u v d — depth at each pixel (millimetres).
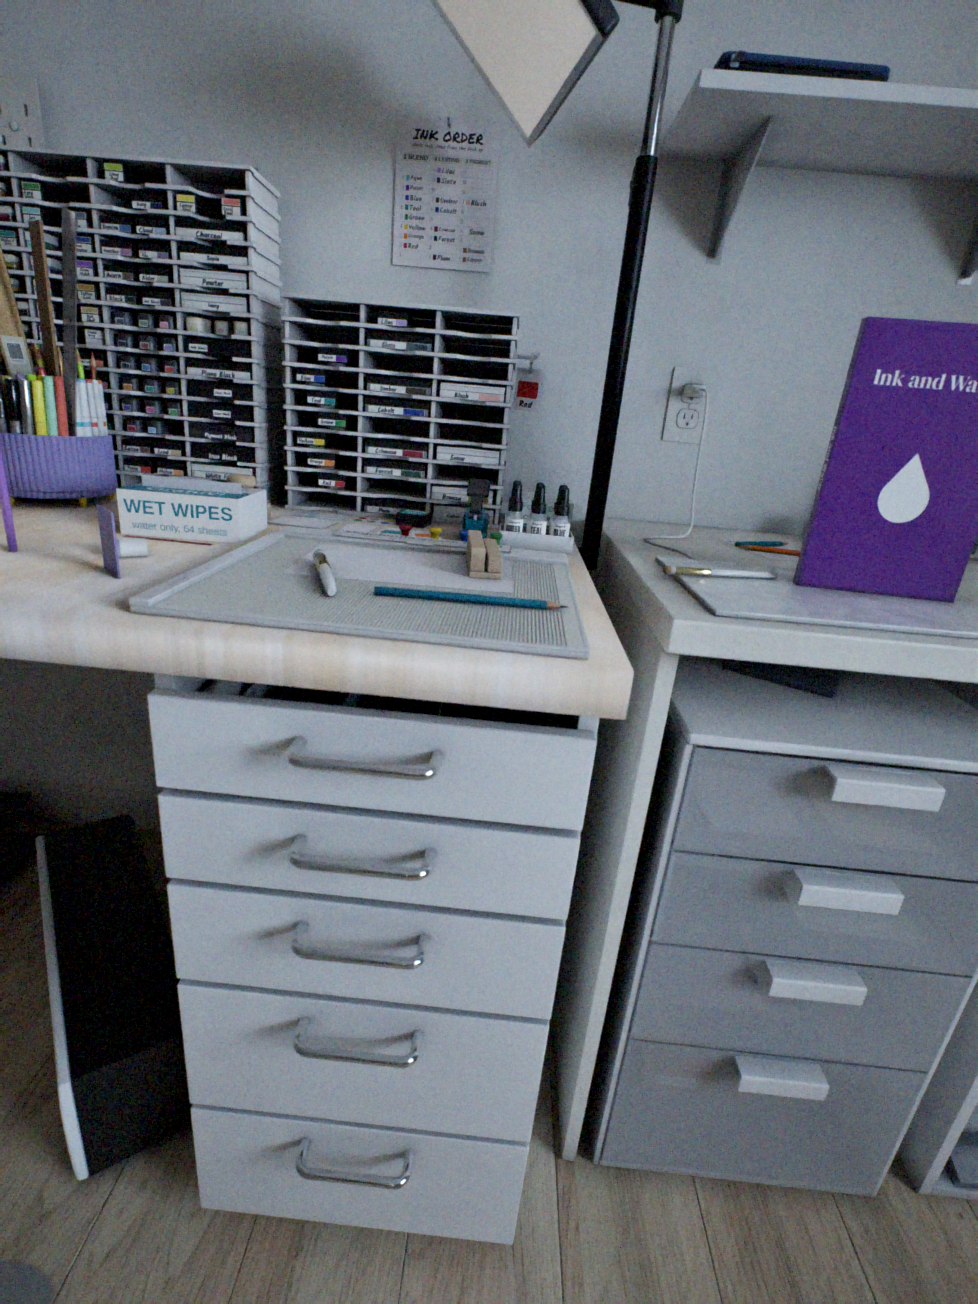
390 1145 676
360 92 938
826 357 1023
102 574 575
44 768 1375
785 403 1049
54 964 862
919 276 978
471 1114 653
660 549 871
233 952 595
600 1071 855
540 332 1033
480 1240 723
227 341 974
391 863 551
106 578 565
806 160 909
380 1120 663
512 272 1006
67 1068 734
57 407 802
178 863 563
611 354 833
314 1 905
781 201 955
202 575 558
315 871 558
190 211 860
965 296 984
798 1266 764
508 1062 624
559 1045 955
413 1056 592
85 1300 683
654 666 617
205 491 750
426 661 465
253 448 977
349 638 475
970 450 633
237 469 975
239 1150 692
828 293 992
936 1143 825
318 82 937
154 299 899
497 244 994
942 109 741
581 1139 878
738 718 666
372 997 605
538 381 955
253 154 972
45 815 1407
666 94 919
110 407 959
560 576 682
